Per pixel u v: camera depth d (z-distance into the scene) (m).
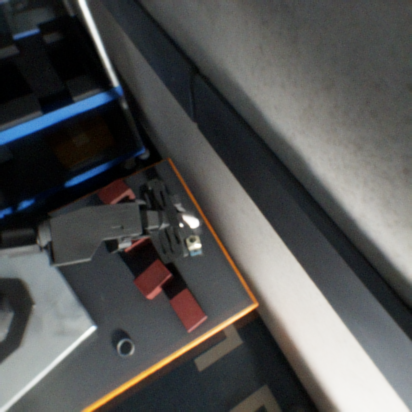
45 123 0.847
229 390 0.922
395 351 0.251
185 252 0.440
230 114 0.341
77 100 0.848
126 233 0.327
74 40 0.981
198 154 0.641
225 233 0.799
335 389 0.552
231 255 0.882
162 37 0.427
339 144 0.218
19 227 0.283
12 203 1.076
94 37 0.725
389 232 0.214
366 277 0.244
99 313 0.584
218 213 0.754
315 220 0.273
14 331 0.547
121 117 1.283
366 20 0.153
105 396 0.515
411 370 0.243
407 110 0.156
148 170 0.758
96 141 1.131
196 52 0.377
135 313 0.582
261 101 0.290
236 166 0.395
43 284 0.599
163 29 0.447
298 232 0.316
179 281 0.612
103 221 0.315
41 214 0.295
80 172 1.138
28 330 0.555
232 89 0.335
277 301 0.634
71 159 1.125
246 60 0.278
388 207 0.203
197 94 0.395
